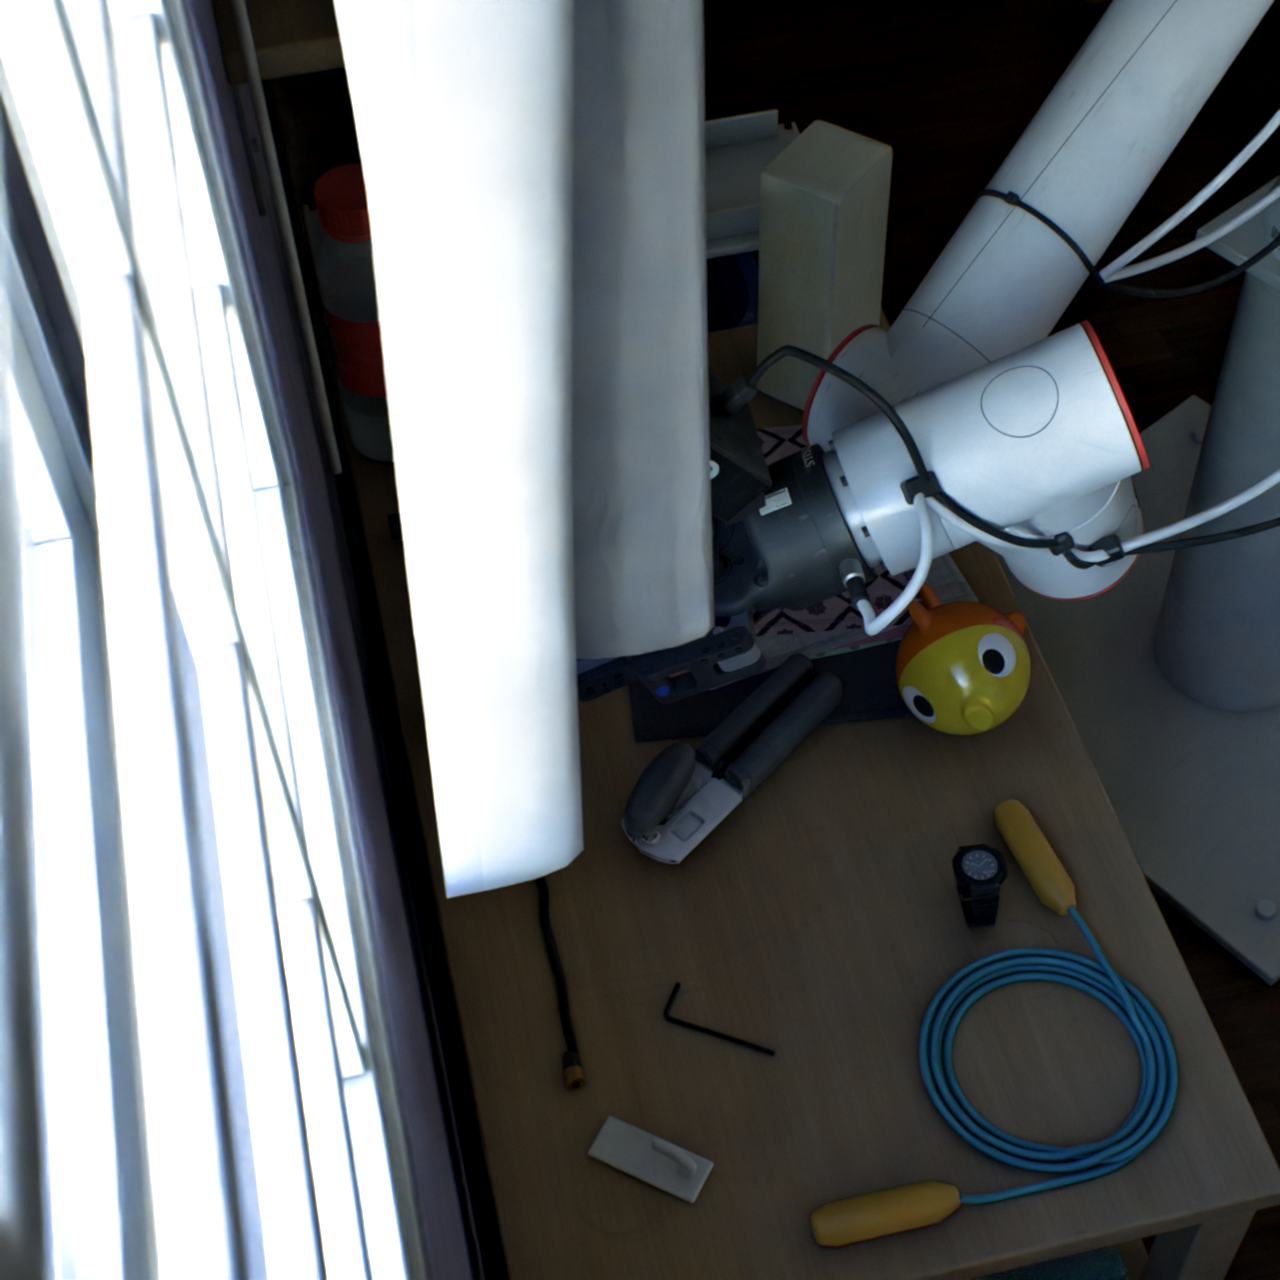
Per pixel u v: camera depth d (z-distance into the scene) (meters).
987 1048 1.238
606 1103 1.224
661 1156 1.195
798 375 1.569
